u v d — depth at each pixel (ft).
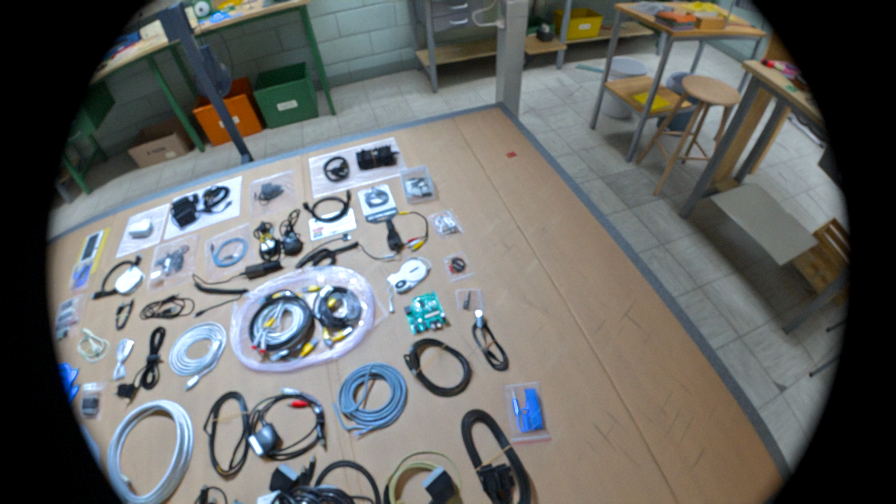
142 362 2.468
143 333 2.631
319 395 2.276
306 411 2.213
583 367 2.288
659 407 2.087
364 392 2.241
